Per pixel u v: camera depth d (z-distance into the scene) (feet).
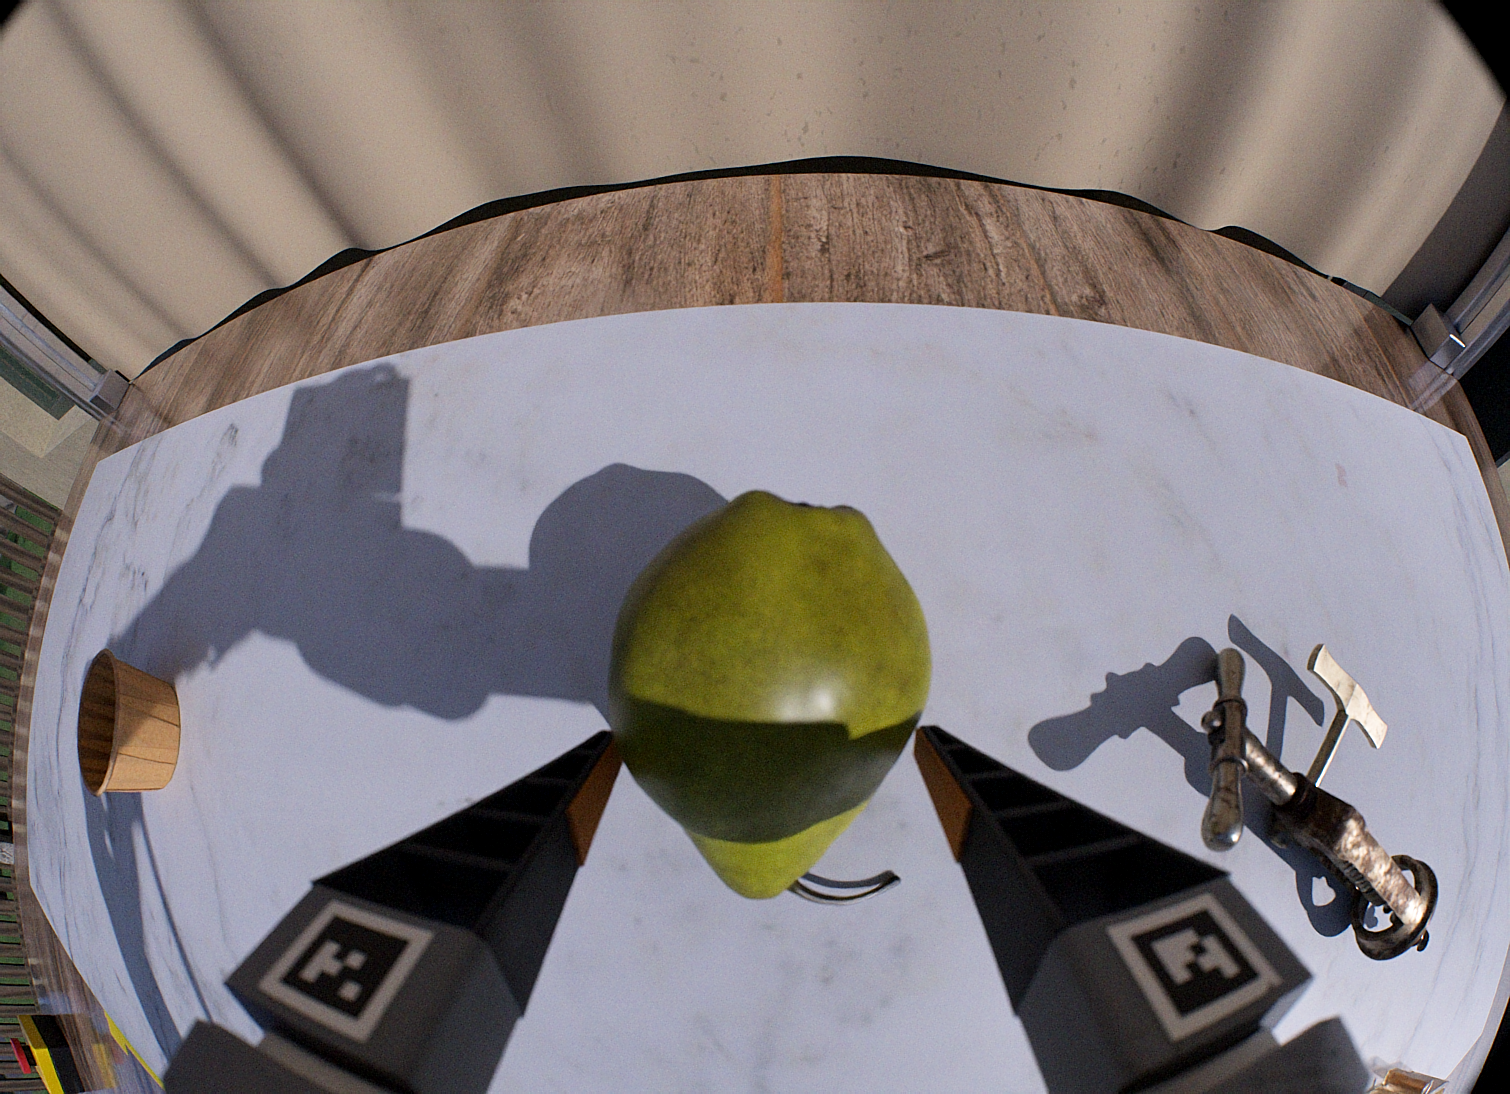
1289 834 0.293
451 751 0.473
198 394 0.851
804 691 0.267
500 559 0.542
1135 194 0.671
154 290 0.778
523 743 0.468
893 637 0.292
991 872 0.220
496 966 0.169
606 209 0.773
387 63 0.516
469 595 0.532
